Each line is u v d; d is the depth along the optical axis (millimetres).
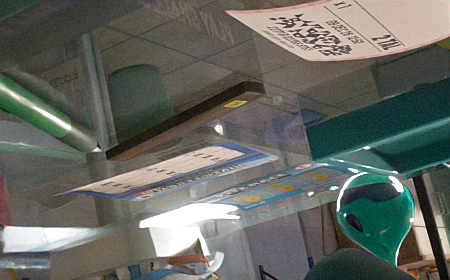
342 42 317
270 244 3985
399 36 316
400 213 632
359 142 450
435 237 3402
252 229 3875
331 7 274
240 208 670
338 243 4713
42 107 320
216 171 528
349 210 638
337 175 624
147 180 509
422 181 3456
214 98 372
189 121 385
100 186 497
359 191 638
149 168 477
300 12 277
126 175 481
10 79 295
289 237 4189
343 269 216
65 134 348
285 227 4184
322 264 221
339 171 616
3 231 544
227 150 478
